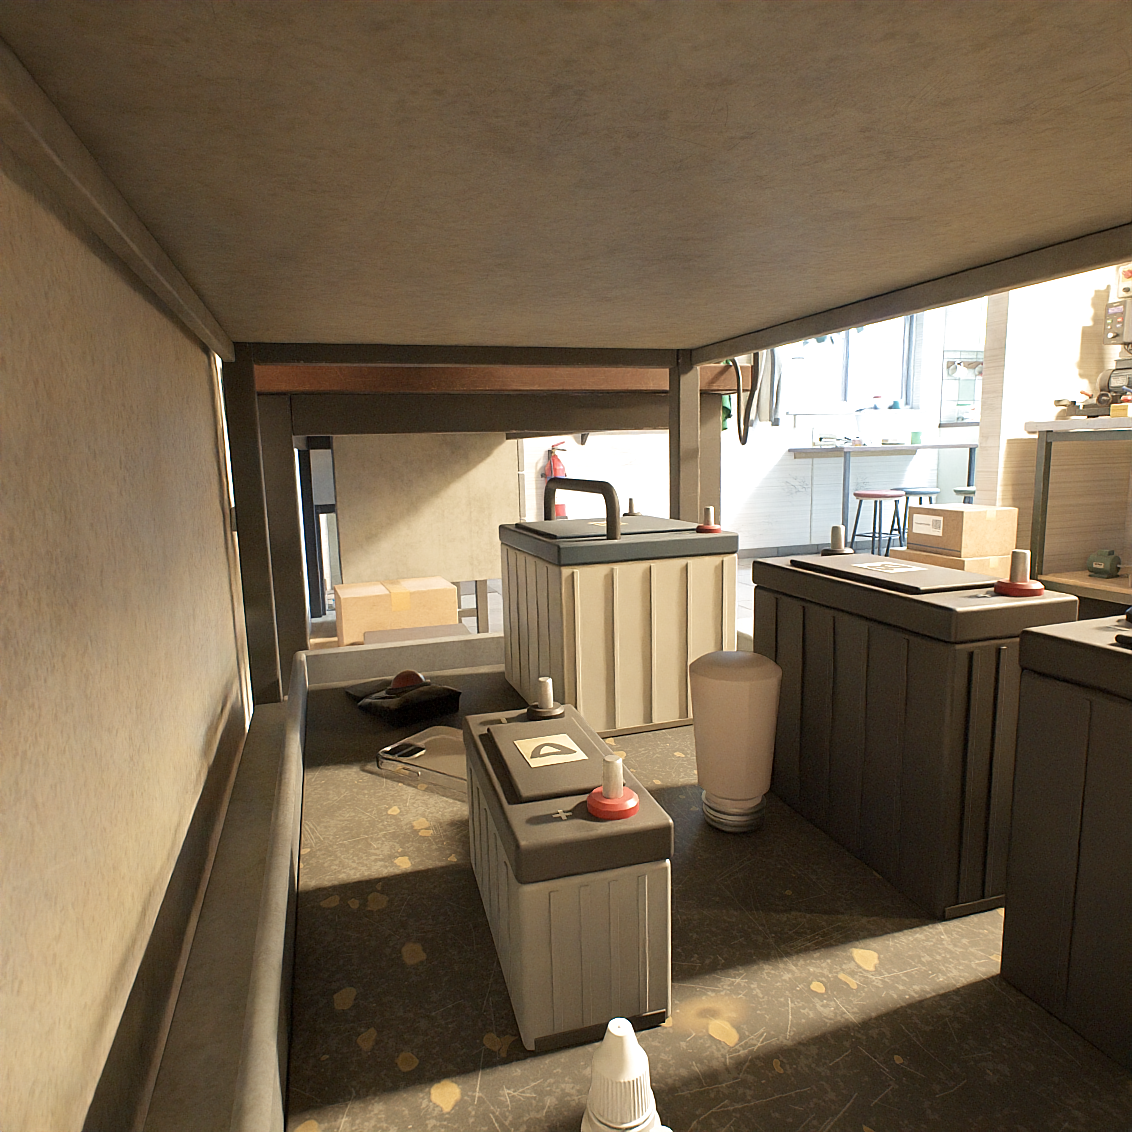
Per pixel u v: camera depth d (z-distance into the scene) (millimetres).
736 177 336
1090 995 299
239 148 291
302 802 537
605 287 556
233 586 835
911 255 485
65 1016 271
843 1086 285
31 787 256
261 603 812
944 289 547
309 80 240
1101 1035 295
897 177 342
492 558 2272
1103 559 3159
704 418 1070
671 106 265
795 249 463
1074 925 303
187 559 572
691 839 467
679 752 601
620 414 1037
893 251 474
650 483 4897
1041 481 3222
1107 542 3586
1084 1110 272
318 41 218
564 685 617
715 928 380
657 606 634
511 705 724
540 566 650
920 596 384
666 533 656
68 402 323
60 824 279
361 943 376
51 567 289
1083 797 295
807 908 395
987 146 308
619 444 4796
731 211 385
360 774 576
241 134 278
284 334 728
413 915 397
